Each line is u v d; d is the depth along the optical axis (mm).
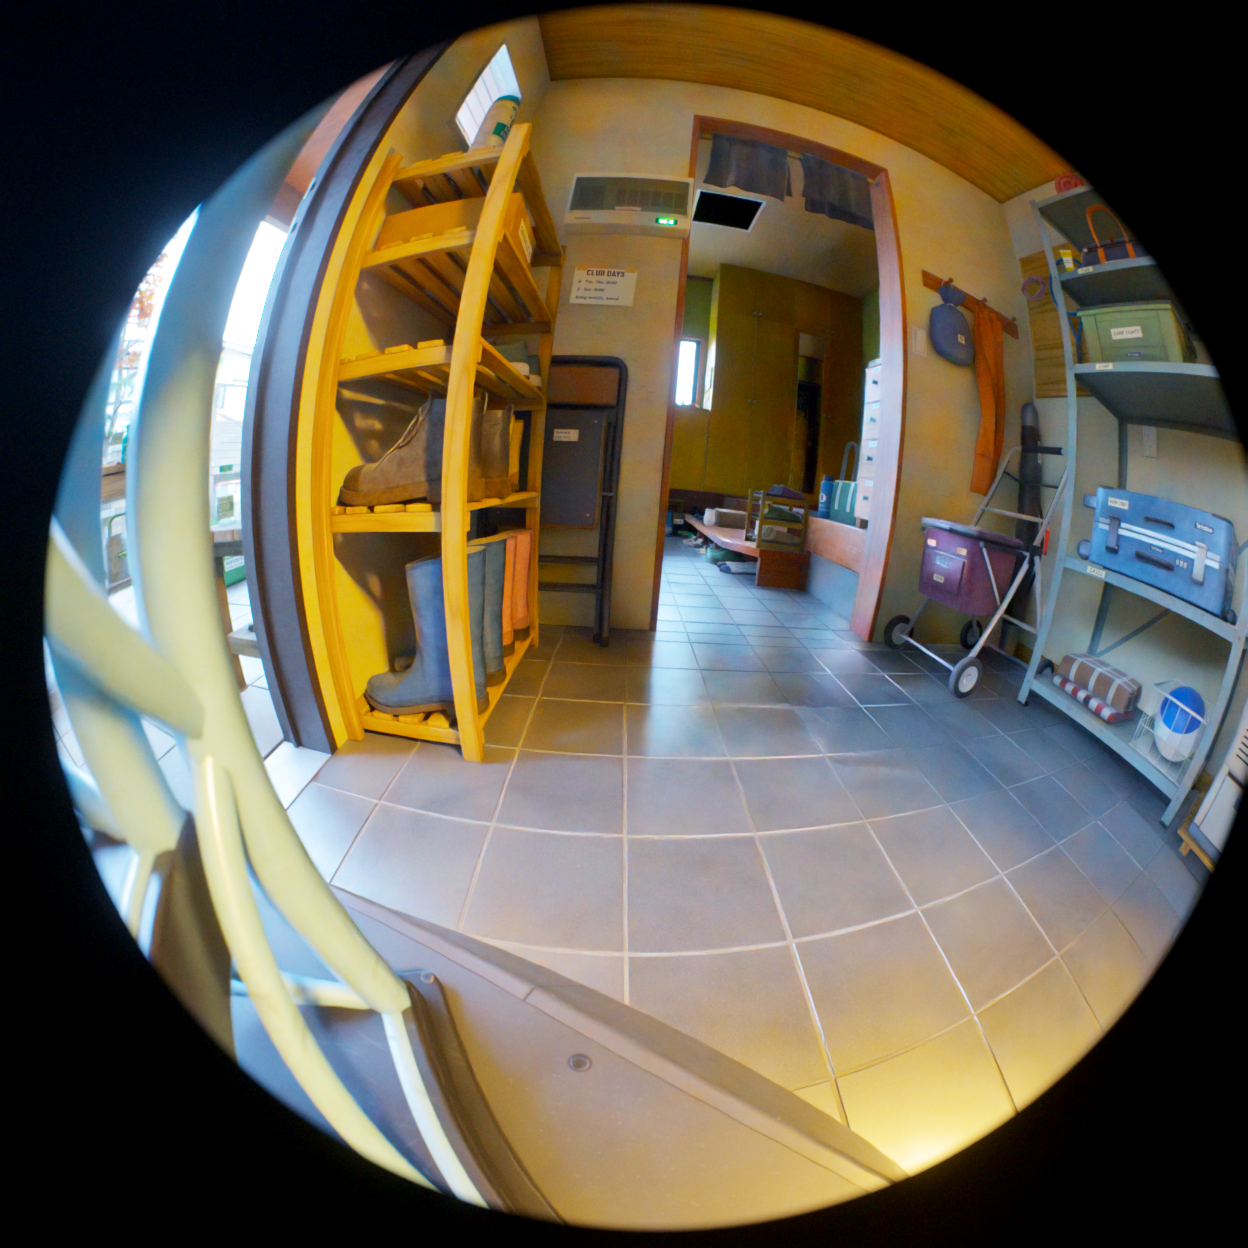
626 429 1207
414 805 548
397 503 597
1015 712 946
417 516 565
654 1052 95
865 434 1527
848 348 3277
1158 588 487
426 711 692
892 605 1441
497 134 346
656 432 1215
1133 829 376
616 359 1091
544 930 392
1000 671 1258
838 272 2708
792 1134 52
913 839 543
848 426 3537
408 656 803
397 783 585
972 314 1064
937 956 323
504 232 446
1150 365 329
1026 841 476
